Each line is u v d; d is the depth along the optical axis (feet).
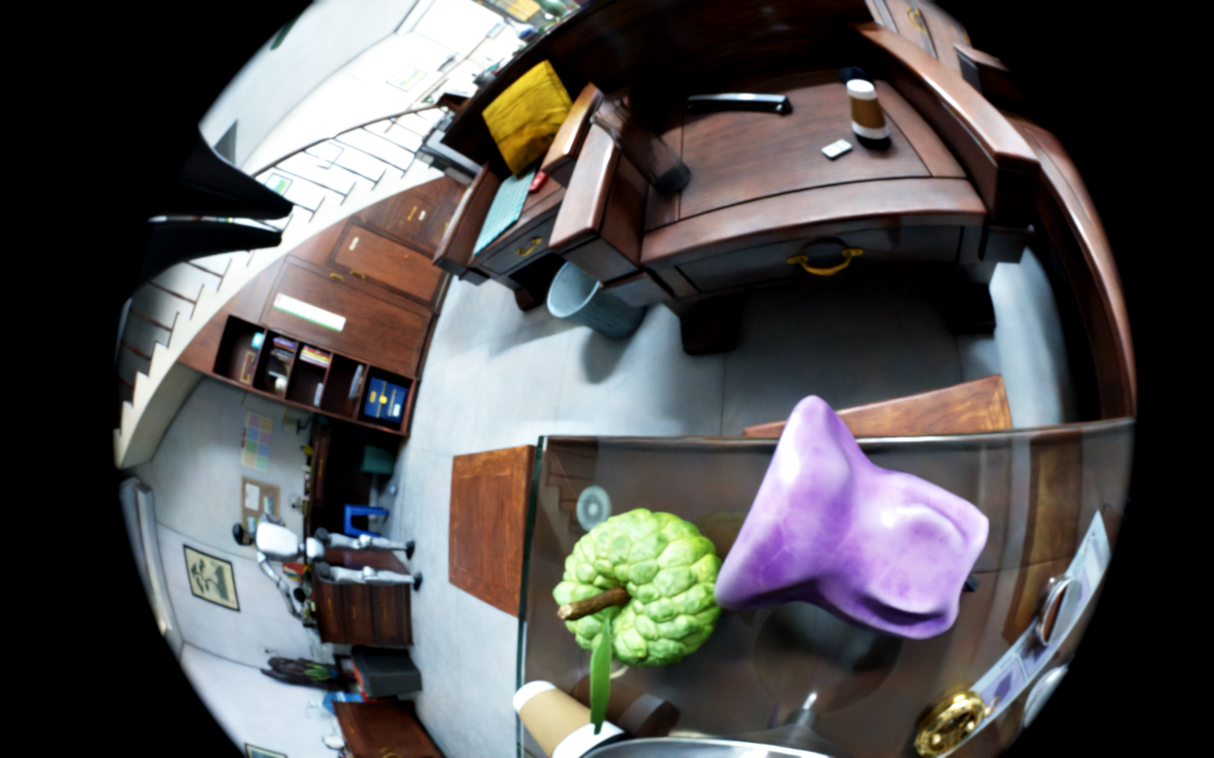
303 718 2.774
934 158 0.792
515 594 1.827
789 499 0.339
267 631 4.144
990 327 1.312
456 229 3.672
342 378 6.565
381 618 5.151
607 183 1.652
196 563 2.440
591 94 2.376
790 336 2.482
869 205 1.053
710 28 1.275
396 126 7.781
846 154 1.138
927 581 0.253
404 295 7.072
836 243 1.339
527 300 4.725
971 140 0.458
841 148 1.129
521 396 4.491
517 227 3.114
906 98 0.827
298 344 4.930
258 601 4.289
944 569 0.244
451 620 4.604
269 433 5.814
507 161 3.336
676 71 1.802
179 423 2.753
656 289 2.059
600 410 3.539
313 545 4.054
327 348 5.544
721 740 0.200
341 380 6.543
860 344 2.104
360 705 4.287
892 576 0.282
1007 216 0.541
